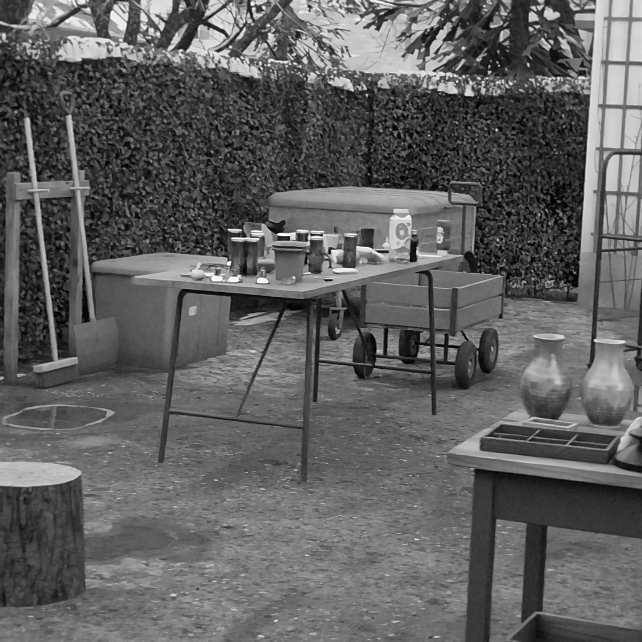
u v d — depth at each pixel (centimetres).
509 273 1282.6
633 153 898.0
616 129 1228.0
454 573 497.4
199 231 1042.3
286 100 1156.7
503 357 958.1
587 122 1242.7
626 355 988.1
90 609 447.0
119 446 662.5
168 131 1036.7
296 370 874.9
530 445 308.3
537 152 1296.1
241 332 1019.1
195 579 479.6
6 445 655.5
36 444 659.7
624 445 308.5
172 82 984.4
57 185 819.4
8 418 711.4
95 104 916.3
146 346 861.9
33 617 438.1
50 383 791.7
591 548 533.6
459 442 699.8
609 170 1233.3
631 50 1217.5
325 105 1236.3
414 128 1296.5
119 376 834.0
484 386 850.4
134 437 681.8
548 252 1287.2
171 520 547.0
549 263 1302.0
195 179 1034.7
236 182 1169.3
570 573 502.8
